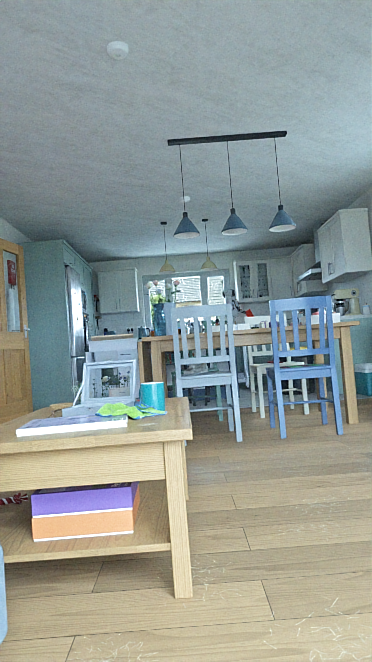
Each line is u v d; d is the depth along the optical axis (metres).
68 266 6.150
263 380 8.054
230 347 3.210
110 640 1.032
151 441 1.175
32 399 6.004
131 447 1.213
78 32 2.614
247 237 7.700
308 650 0.947
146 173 4.693
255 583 1.234
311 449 2.759
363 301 6.101
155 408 1.541
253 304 8.662
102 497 1.291
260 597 1.162
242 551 1.436
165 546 1.201
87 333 6.653
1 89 3.093
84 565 1.423
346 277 6.163
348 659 0.911
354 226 5.723
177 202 5.660
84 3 2.406
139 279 8.693
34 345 6.037
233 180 5.071
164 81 3.144
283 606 1.114
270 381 3.606
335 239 5.987
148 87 3.199
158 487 1.720
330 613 1.070
